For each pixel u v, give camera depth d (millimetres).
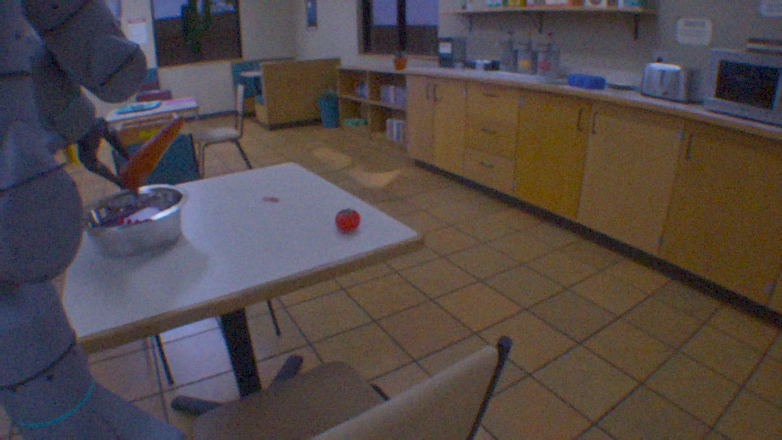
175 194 1011
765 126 1493
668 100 2015
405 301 2029
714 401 1297
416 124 3764
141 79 602
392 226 988
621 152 2161
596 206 2383
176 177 1753
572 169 2475
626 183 2177
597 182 2341
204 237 957
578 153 2411
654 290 2004
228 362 1645
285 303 2032
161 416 1365
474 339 1755
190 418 1367
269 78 5523
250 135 5638
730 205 1691
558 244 2516
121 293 737
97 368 1565
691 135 1769
